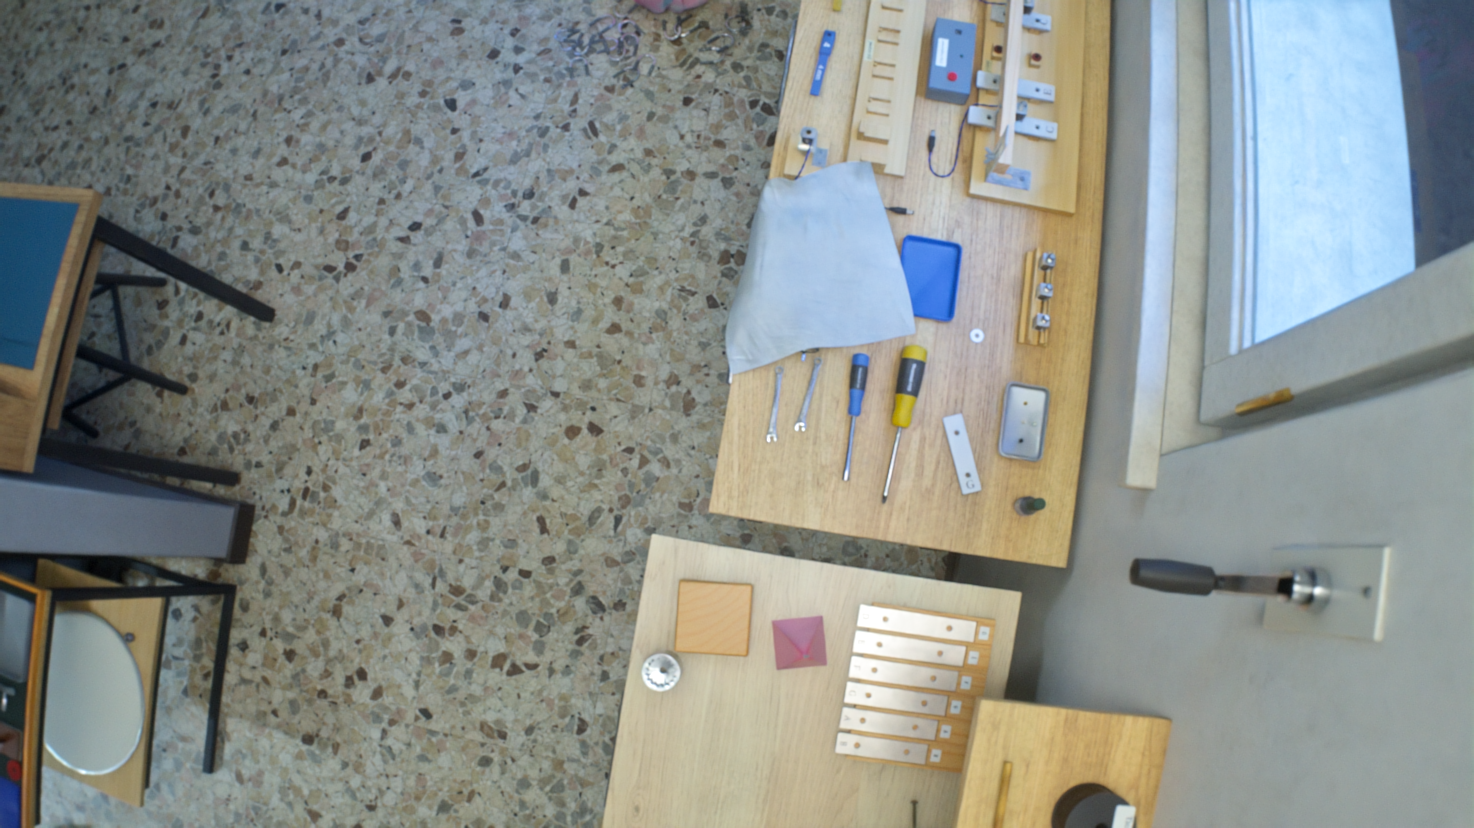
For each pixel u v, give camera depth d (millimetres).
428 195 2052
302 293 2018
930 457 1148
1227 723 667
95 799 1823
